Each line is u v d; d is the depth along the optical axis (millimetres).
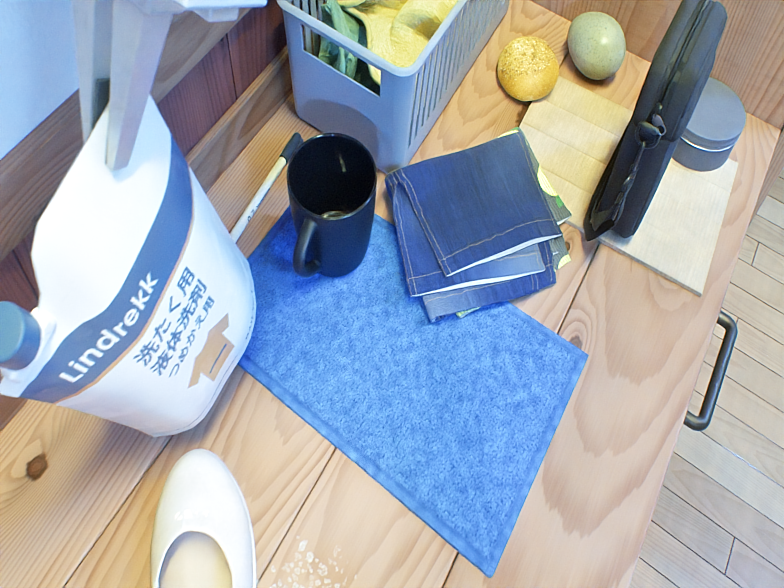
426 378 629
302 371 628
